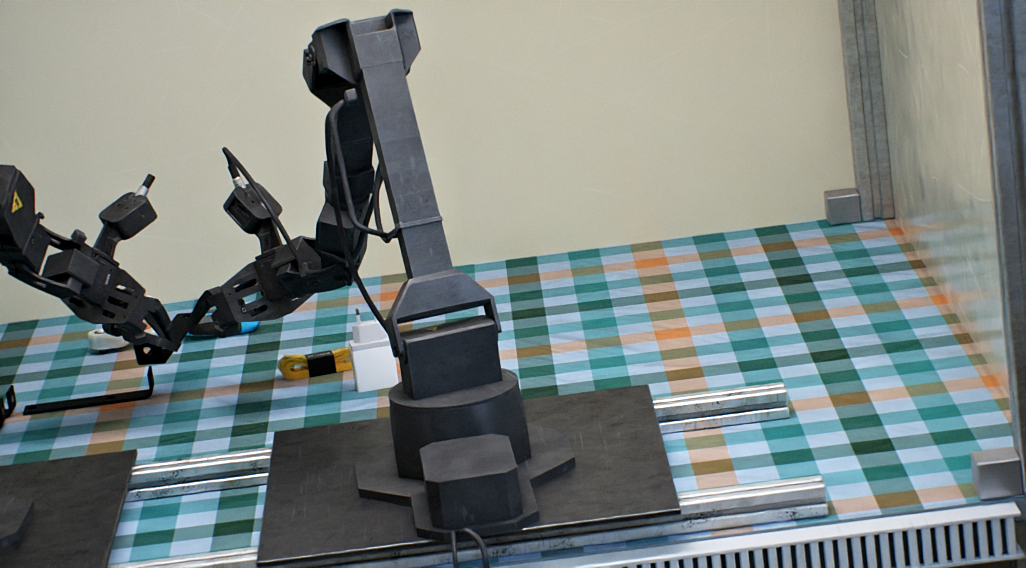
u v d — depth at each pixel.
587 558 2.742
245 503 2.997
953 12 3.057
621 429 2.959
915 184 3.504
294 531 2.791
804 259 3.601
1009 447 2.772
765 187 3.754
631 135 3.732
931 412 3.006
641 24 3.695
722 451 2.970
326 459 2.982
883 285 3.455
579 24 3.693
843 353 3.227
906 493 2.794
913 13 3.340
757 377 3.184
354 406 3.260
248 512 2.970
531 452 2.897
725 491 2.772
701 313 3.437
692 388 3.175
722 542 2.739
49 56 3.684
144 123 3.709
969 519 2.720
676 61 3.709
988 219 3.005
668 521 2.763
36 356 3.607
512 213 3.753
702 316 3.425
